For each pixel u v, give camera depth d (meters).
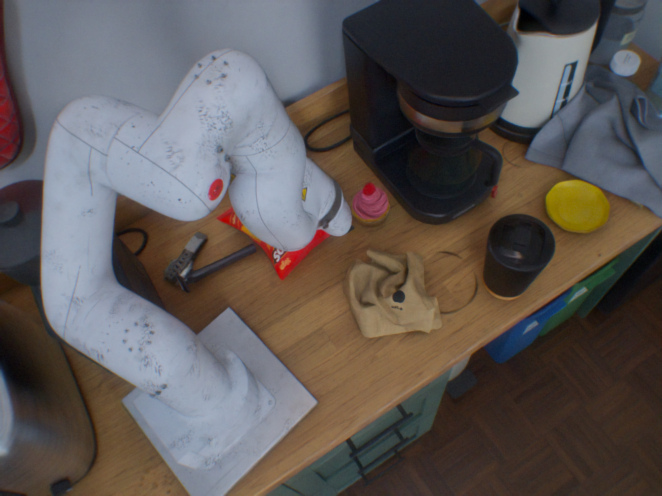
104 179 0.484
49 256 0.543
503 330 0.832
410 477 1.557
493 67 0.683
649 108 0.916
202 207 0.474
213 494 0.729
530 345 1.705
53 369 0.770
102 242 0.576
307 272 0.888
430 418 1.348
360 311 0.812
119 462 0.773
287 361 0.821
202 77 0.469
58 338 0.690
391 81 0.786
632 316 1.721
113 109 0.481
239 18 0.815
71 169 0.497
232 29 0.823
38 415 0.664
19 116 0.702
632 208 0.892
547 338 1.711
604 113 0.900
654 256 1.371
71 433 0.721
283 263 0.855
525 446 1.569
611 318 1.723
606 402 1.607
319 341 0.831
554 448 1.560
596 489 1.502
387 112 0.846
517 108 0.924
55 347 0.823
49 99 0.746
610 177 0.893
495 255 0.732
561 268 0.853
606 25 0.926
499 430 1.595
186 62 0.822
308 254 0.904
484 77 0.676
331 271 0.885
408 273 0.797
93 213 0.546
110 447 0.784
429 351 0.809
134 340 0.539
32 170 0.815
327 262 0.894
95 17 0.698
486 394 1.648
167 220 0.960
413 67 0.694
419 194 0.898
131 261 0.810
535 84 0.874
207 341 0.833
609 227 0.879
